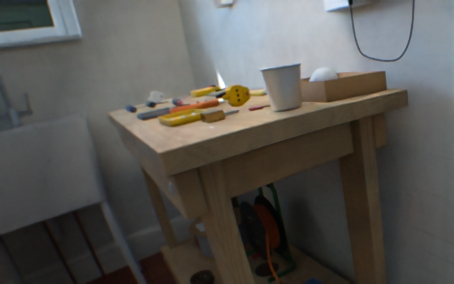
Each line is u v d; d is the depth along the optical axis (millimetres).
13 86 1222
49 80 1310
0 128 1218
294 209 1308
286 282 1120
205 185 492
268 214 1136
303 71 966
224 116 563
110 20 1426
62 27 1408
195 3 1438
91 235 1557
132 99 1578
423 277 871
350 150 717
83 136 1102
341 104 574
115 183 1599
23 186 1000
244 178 563
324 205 1125
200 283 1101
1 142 929
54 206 1082
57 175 1068
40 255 1405
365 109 613
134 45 1526
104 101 1489
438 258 807
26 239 1355
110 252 1621
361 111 607
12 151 956
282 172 613
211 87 1256
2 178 952
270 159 590
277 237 1150
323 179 1075
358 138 702
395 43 689
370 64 763
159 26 1586
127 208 1663
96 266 1582
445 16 583
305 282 1013
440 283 830
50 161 1043
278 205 1141
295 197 1267
